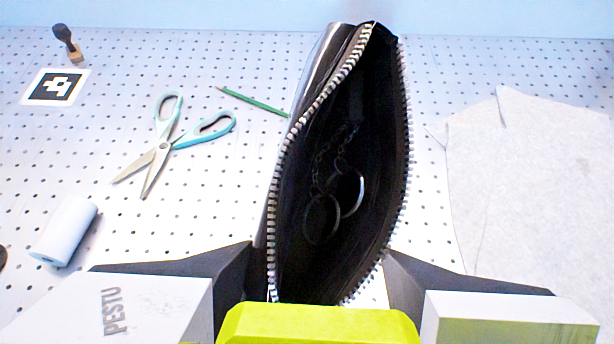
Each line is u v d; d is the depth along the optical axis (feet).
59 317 0.259
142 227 1.554
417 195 1.652
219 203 1.624
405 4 2.181
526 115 1.873
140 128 1.876
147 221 1.571
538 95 2.029
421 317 0.319
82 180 1.691
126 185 1.676
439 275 0.366
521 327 0.277
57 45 2.269
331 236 0.581
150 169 1.698
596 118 1.920
